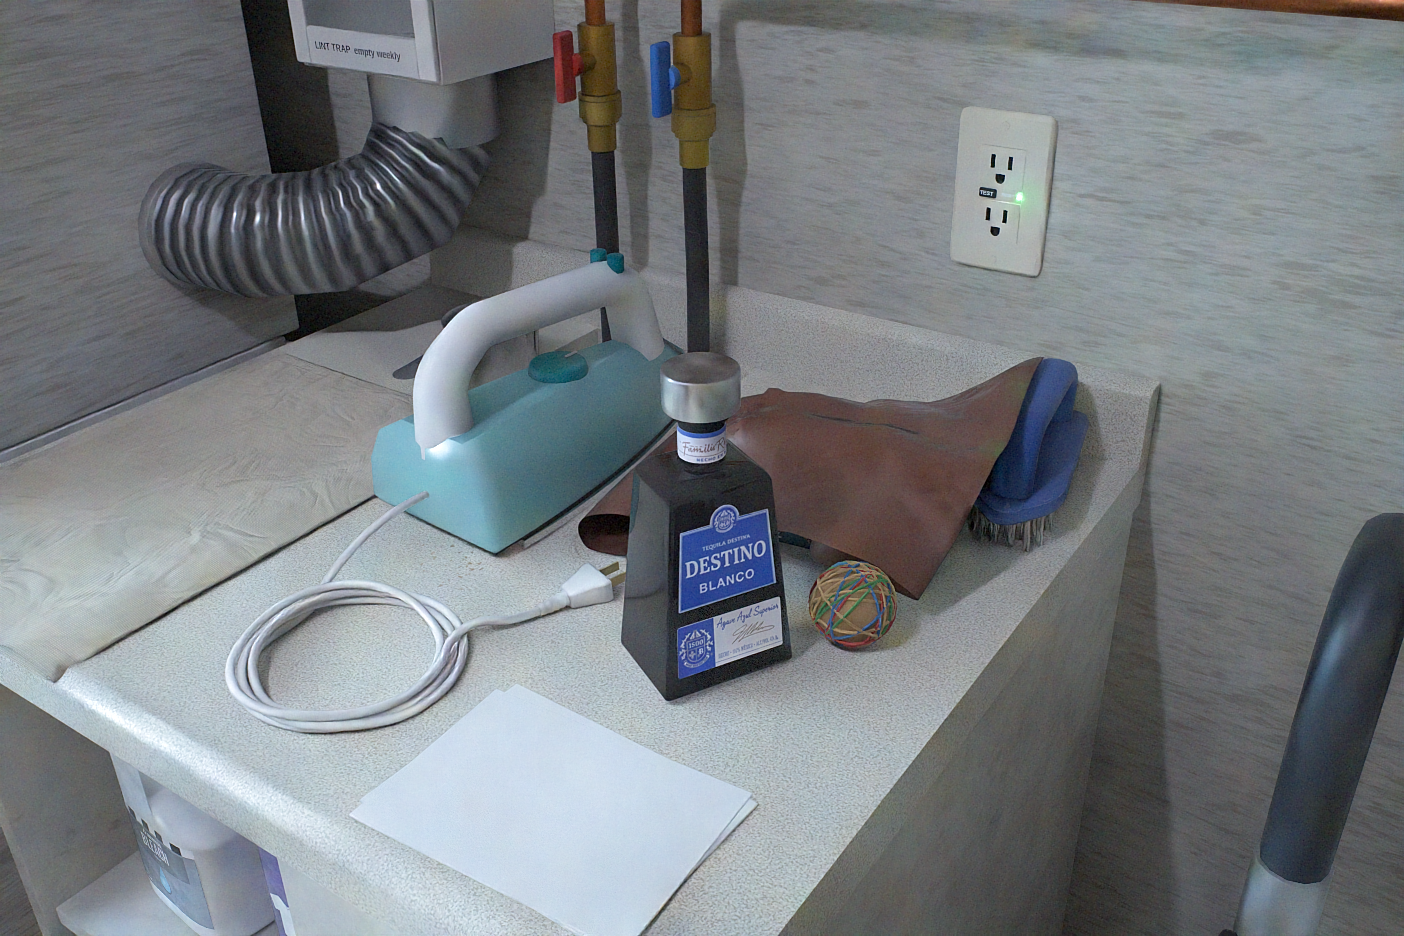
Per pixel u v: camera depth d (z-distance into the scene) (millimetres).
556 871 571
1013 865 893
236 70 1108
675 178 1053
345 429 957
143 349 1103
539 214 1157
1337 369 815
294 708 679
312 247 1026
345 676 703
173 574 779
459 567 797
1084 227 872
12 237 983
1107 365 903
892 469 747
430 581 785
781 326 1027
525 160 1140
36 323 1017
